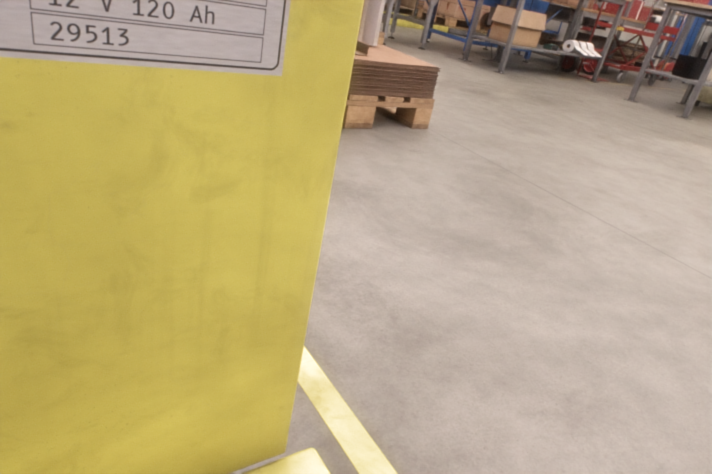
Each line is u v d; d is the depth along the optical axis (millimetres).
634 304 1317
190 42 273
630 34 8971
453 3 7964
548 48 5239
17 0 227
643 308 1307
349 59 329
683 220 1996
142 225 307
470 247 1430
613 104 4451
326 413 808
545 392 951
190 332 364
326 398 835
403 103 2343
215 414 416
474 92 3664
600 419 914
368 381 889
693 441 909
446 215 1598
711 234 1912
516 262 1402
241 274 364
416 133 2387
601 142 2980
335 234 1347
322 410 812
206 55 280
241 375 411
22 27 232
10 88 241
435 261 1320
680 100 5727
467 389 918
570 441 854
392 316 1072
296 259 384
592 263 1489
